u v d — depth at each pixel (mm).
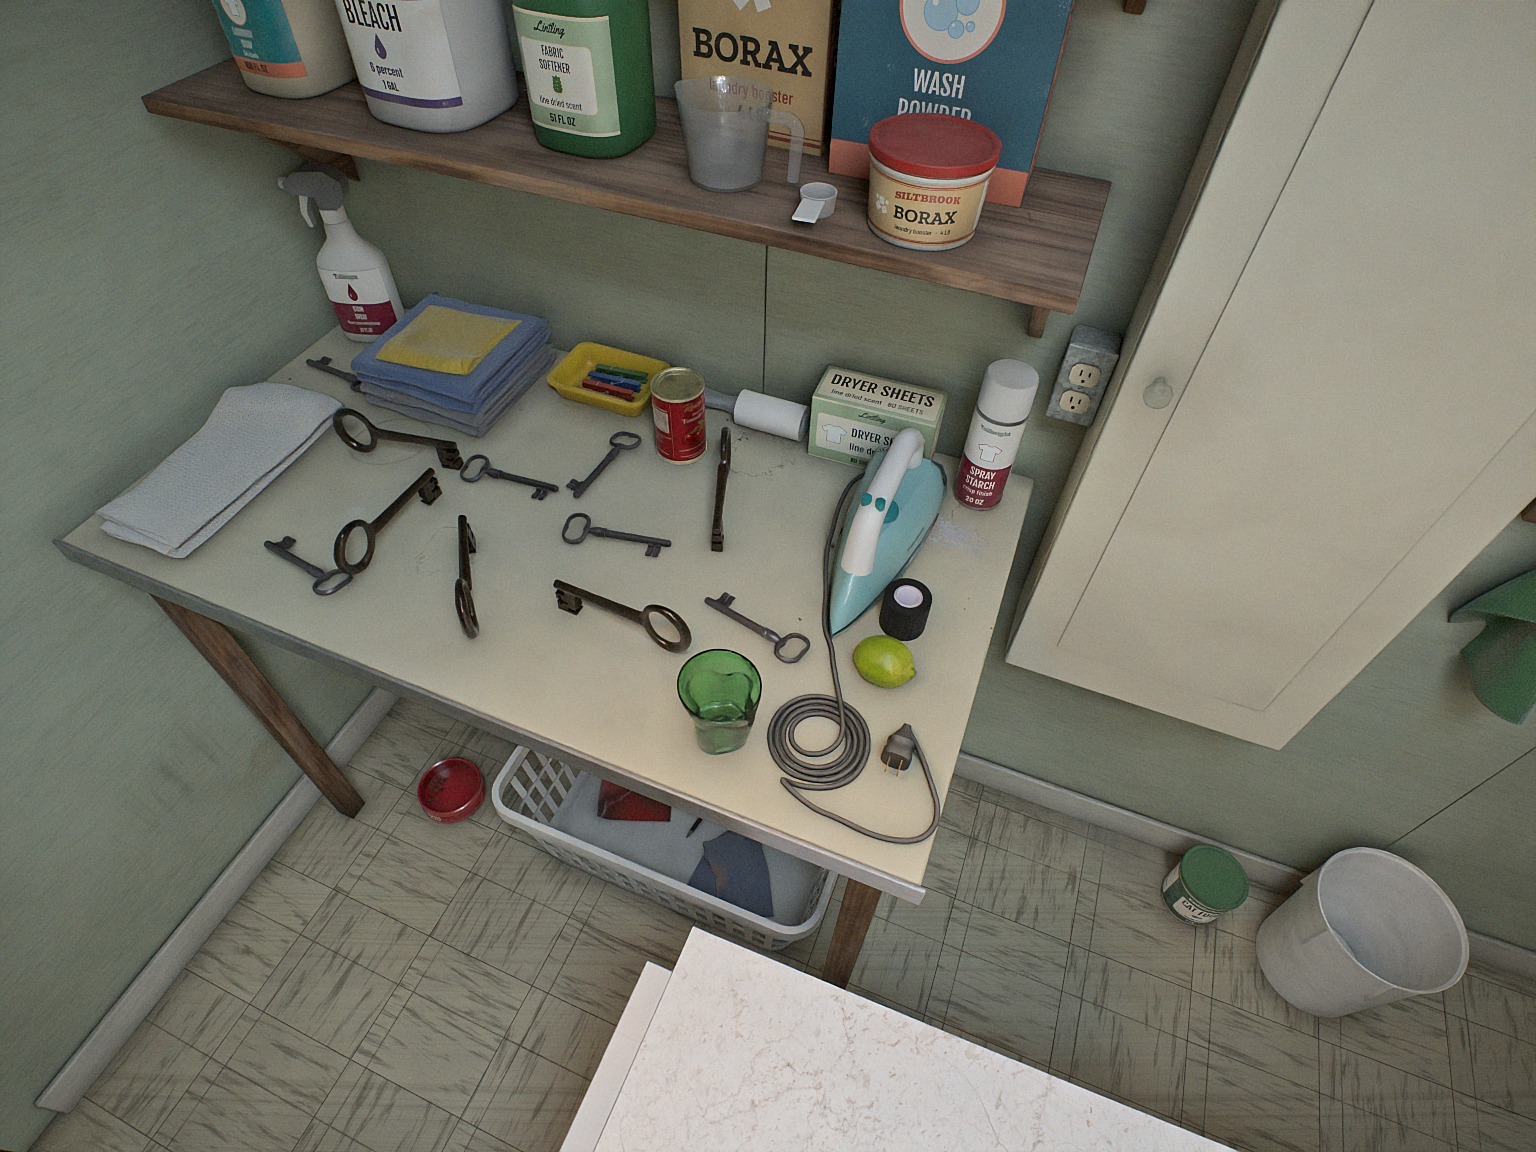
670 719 904
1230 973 1554
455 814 1691
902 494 1030
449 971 1529
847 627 981
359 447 1160
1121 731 1507
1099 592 1070
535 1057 1441
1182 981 1543
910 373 1133
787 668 951
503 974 1528
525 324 1243
